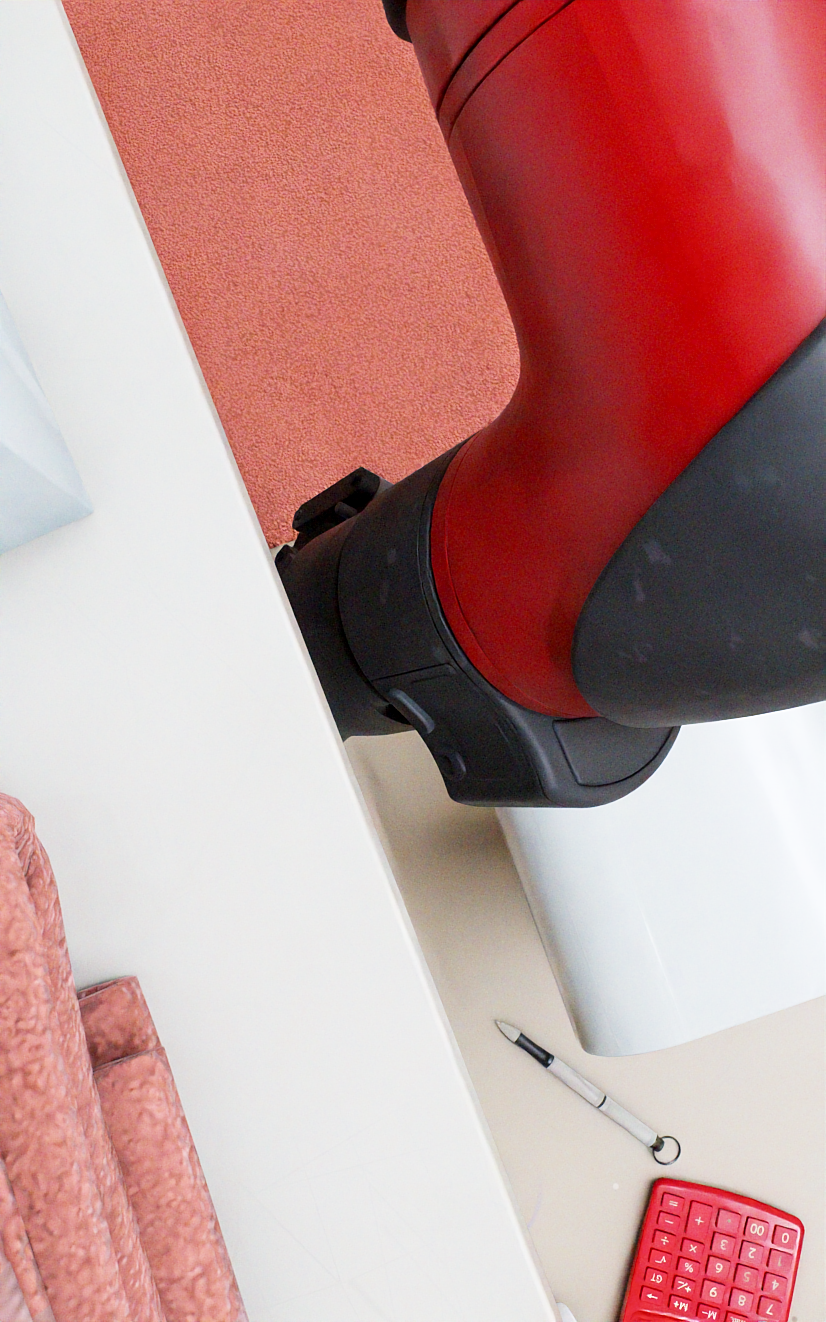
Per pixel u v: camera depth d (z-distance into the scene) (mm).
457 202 754
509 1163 702
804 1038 699
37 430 205
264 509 741
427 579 260
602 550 206
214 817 219
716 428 178
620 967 482
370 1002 214
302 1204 211
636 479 193
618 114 173
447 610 256
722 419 177
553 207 185
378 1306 209
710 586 189
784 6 166
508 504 228
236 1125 213
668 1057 702
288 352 751
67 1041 190
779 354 171
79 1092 186
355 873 216
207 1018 215
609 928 483
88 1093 187
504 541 231
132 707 221
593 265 183
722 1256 679
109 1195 182
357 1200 211
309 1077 213
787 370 168
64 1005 193
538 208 188
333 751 219
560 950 503
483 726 281
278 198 761
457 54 190
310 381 748
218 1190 212
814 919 476
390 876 224
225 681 221
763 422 171
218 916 217
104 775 220
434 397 743
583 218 182
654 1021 477
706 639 198
